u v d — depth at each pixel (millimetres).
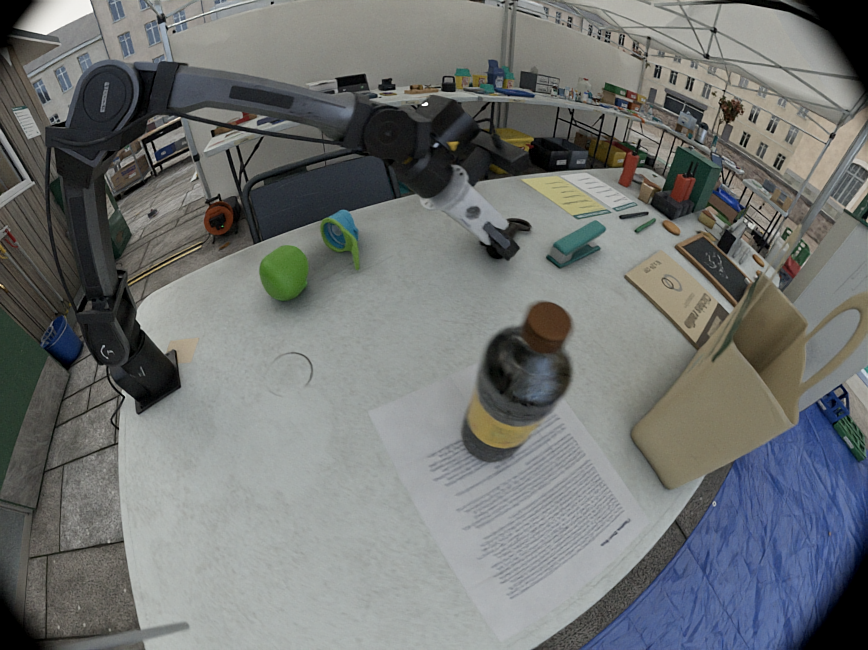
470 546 241
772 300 220
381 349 394
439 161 334
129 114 122
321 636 172
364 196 798
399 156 297
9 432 514
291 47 1529
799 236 709
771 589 358
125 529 199
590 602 183
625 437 302
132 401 323
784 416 109
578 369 369
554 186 717
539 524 250
